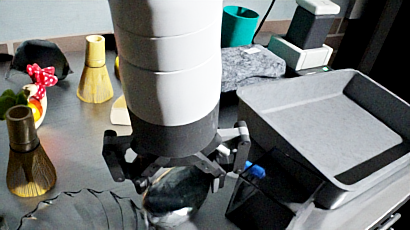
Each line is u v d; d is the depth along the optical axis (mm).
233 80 595
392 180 524
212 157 336
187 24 182
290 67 753
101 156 455
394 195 494
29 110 345
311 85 662
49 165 389
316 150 550
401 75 2838
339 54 2933
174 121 236
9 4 562
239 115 561
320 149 554
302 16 716
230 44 774
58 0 611
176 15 176
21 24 593
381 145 598
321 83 679
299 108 652
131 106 241
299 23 727
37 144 364
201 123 250
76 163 435
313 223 423
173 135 248
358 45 3269
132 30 185
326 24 725
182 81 211
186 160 323
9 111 338
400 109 647
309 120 623
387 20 1196
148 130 249
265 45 897
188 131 248
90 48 508
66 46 671
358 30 3736
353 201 469
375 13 3895
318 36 738
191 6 176
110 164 314
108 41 721
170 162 323
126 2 169
